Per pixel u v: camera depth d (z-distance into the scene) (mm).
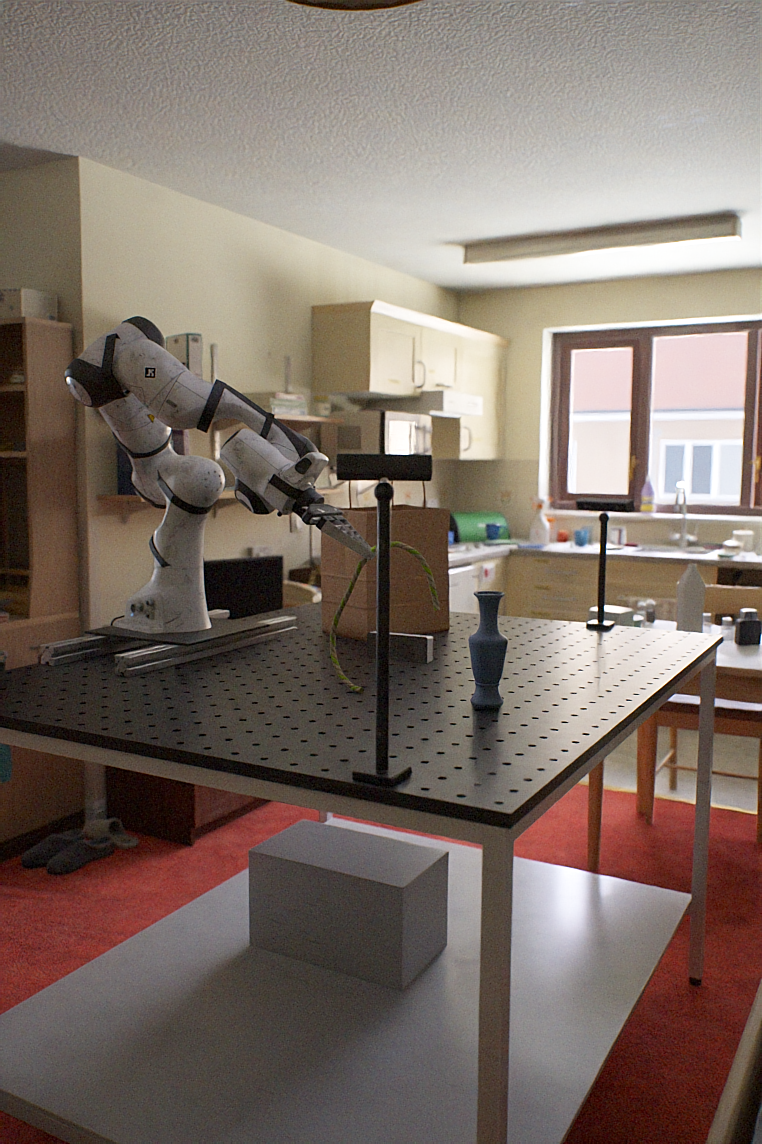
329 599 2400
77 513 3458
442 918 2203
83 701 1710
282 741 1474
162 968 2127
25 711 1639
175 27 2319
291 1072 1768
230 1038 1871
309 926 2143
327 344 4543
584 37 2357
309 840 2266
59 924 2806
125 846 3350
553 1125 1631
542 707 1692
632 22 2275
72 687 1815
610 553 4997
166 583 2146
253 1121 1636
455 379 5234
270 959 2169
